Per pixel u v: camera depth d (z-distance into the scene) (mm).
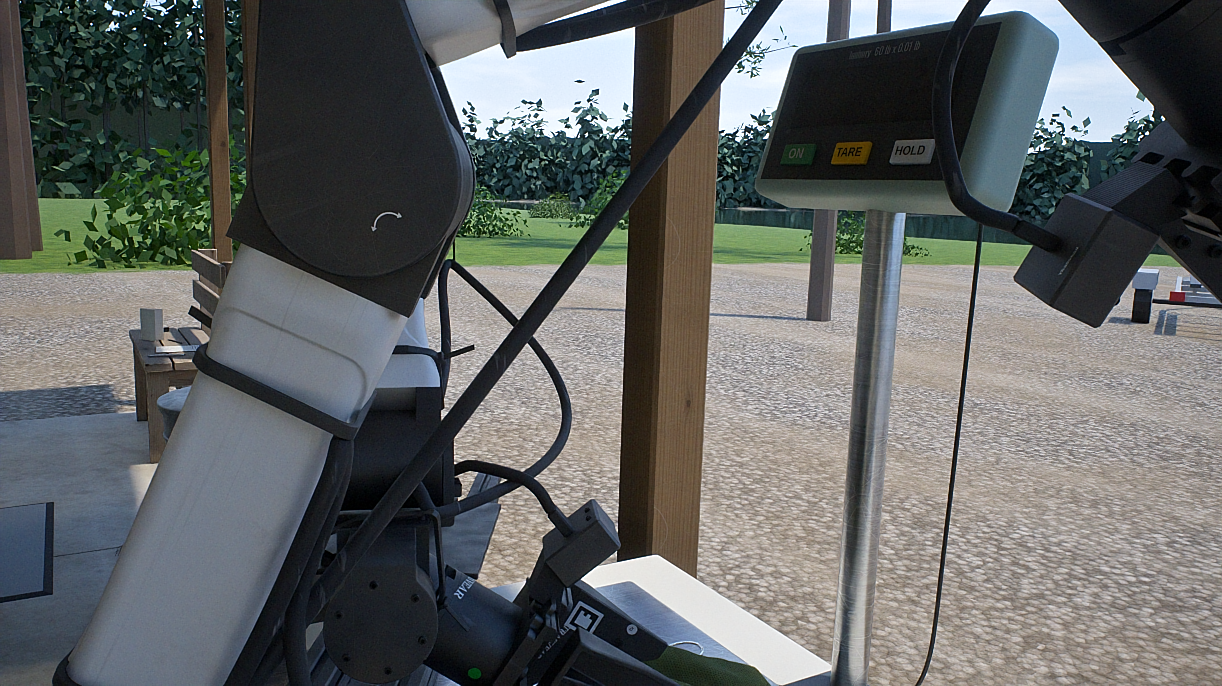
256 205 281
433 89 280
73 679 318
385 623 472
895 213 750
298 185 280
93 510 3408
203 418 310
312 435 314
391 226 285
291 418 312
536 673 612
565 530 556
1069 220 372
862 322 772
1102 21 335
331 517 312
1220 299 413
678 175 1222
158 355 4002
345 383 309
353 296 299
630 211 1286
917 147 677
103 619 318
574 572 551
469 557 898
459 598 550
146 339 4398
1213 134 343
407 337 579
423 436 545
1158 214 353
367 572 471
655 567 1194
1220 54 322
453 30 293
